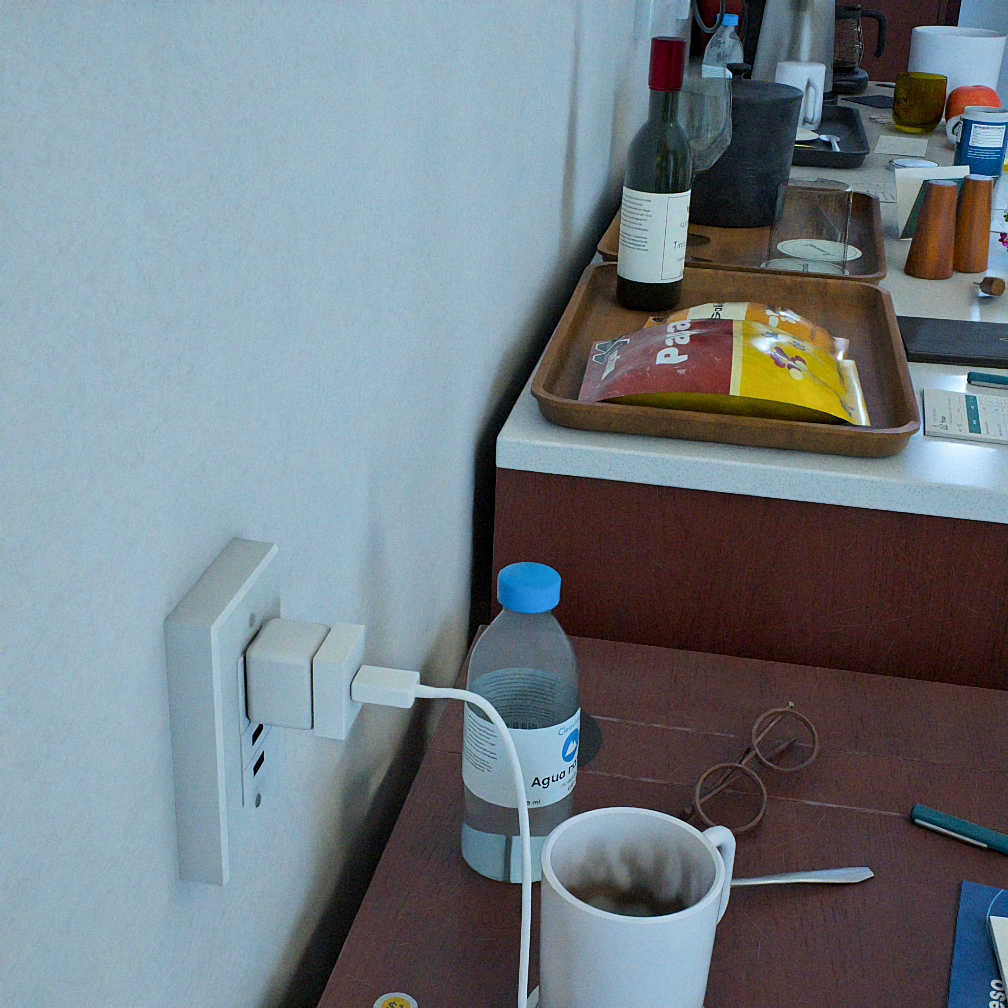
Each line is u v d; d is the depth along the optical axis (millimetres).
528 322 1310
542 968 658
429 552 995
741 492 1067
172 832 571
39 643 441
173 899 580
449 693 567
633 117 2030
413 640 975
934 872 802
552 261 1414
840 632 1103
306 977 798
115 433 478
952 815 850
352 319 741
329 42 653
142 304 487
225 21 531
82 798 484
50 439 433
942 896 784
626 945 615
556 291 1465
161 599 533
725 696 959
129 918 537
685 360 1108
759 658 1124
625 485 1088
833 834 829
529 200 1240
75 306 440
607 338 1293
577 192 1538
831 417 1090
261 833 686
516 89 1121
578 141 1501
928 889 788
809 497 1058
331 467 734
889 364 1232
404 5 772
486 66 1000
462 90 934
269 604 593
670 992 631
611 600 1128
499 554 1130
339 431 741
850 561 1079
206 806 567
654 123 1314
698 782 833
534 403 1152
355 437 772
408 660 967
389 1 742
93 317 452
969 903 775
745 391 1091
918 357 1279
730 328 1152
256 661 562
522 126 1166
